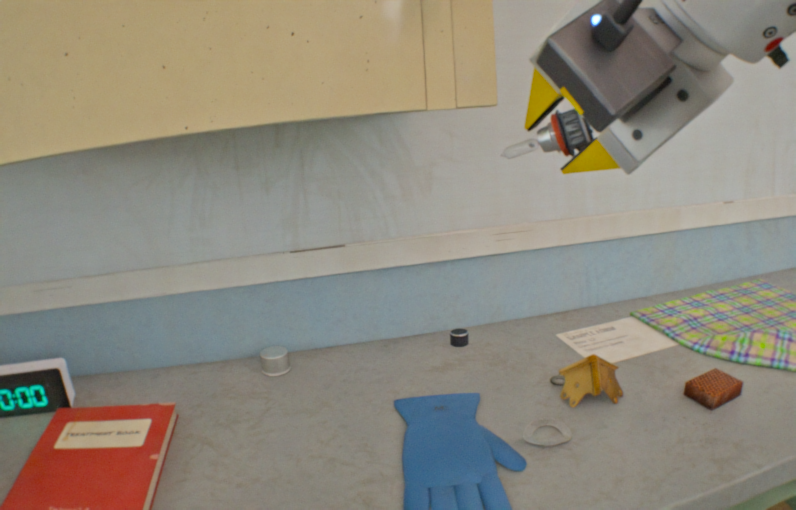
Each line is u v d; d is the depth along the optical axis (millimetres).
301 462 589
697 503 490
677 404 636
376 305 844
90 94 437
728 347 718
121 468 544
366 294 836
